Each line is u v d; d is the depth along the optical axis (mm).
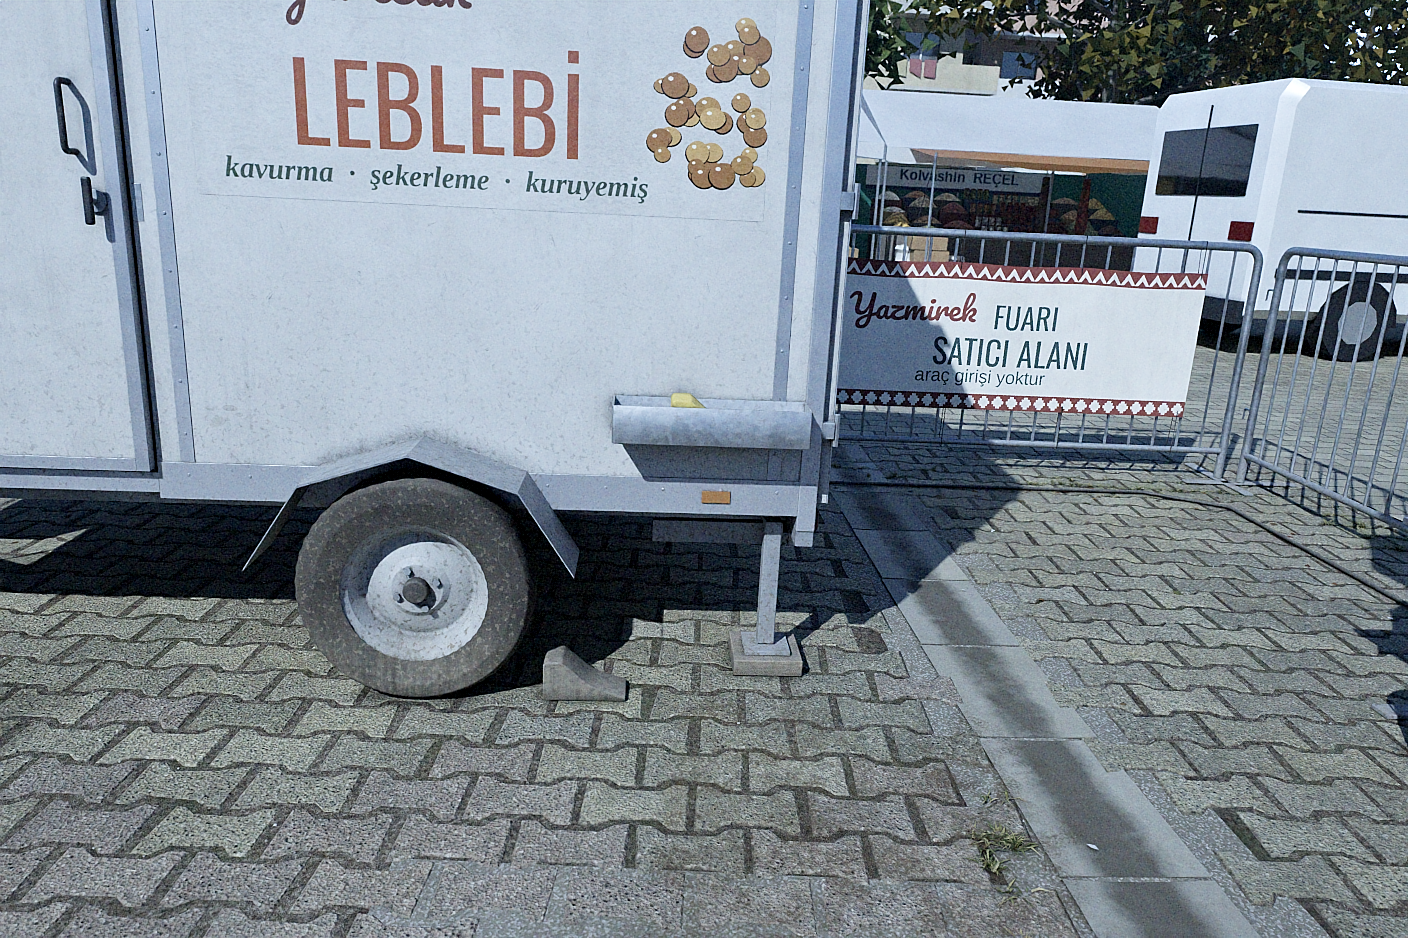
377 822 1934
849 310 4454
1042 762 2271
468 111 2185
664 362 2359
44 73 2097
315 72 2147
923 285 4441
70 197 2165
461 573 2363
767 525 2556
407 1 2120
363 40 2136
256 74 2142
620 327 2331
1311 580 3496
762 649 2619
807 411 2351
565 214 2256
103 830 1873
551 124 2202
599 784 2092
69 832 1863
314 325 2290
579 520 3739
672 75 2189
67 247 2192
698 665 2643
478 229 2254
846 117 2230
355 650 2335
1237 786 2206
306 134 2179
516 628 2342
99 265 2206
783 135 2237
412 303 2290
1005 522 3964
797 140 2240
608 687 2446
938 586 3282
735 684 2547
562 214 2256
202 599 2894
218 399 2323
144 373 2292
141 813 1927
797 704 2462
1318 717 2532
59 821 1893
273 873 1780
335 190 2214
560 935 1669
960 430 4647
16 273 2201
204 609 2824
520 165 2222
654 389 2375
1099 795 2154
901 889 1823
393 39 2138
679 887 1795
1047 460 4981
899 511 4049
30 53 2085
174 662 2516
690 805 2043
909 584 3285
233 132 2170
